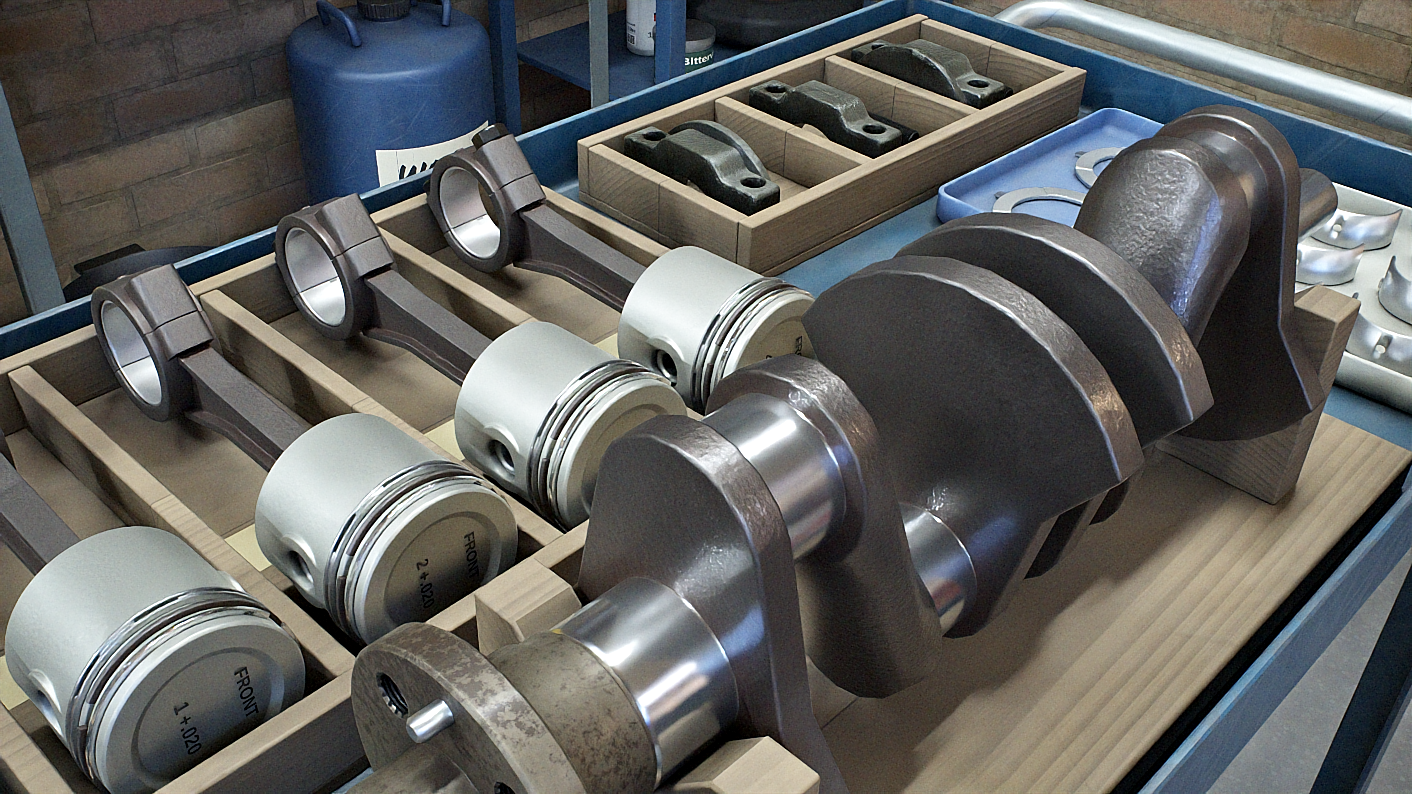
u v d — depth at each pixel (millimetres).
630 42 2394
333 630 460
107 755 362
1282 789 1387
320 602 436
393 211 644
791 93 746
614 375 474
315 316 590
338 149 1949
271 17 2123
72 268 2064
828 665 398
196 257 598
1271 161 438
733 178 674
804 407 313
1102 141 802
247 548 492
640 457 304
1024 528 378
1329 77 801
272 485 441
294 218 562
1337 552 502
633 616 310
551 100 2626
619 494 317
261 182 2239
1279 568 479
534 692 287
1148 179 426
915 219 723
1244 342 471
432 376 584
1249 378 476
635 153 711
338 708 399
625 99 750
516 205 600
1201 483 517
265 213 2268
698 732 309
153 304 500
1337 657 1540
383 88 1885
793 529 305
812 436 312
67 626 380
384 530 413
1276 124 762
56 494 515
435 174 628
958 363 370
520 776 260
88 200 2036
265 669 395
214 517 506
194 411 521
